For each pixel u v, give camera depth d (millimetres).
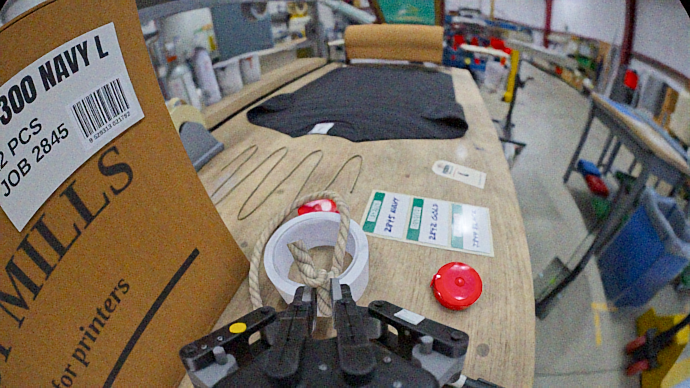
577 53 3899
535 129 2291
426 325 97
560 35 5036
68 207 73
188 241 171
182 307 167
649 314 441
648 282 484
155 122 124
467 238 261
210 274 199
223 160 464
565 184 1515
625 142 714
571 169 1420
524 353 152
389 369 72
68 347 61
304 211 302
